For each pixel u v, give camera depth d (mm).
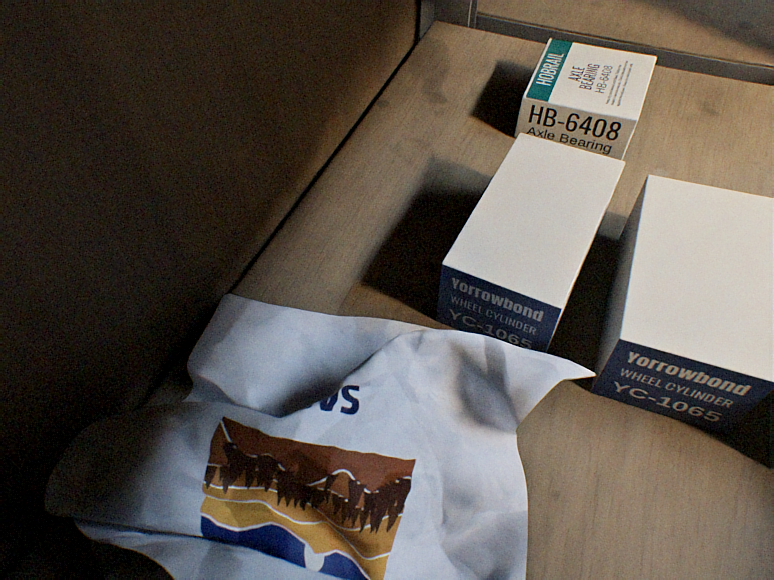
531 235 365
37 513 329
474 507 316
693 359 313
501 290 345
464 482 310
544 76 497
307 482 293
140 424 297
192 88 327
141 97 296
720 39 591
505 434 346
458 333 326
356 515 295
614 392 358
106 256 308
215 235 391
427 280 420
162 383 376
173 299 372
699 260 352
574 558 312
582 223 371
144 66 292
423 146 508
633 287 341
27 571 313
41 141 255
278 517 298
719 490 334
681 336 321
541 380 309
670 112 529
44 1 239
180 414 301
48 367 299
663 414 358
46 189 264
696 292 338
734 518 325
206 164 358
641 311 331
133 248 324
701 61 581
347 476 293
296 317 395
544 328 352
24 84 241
